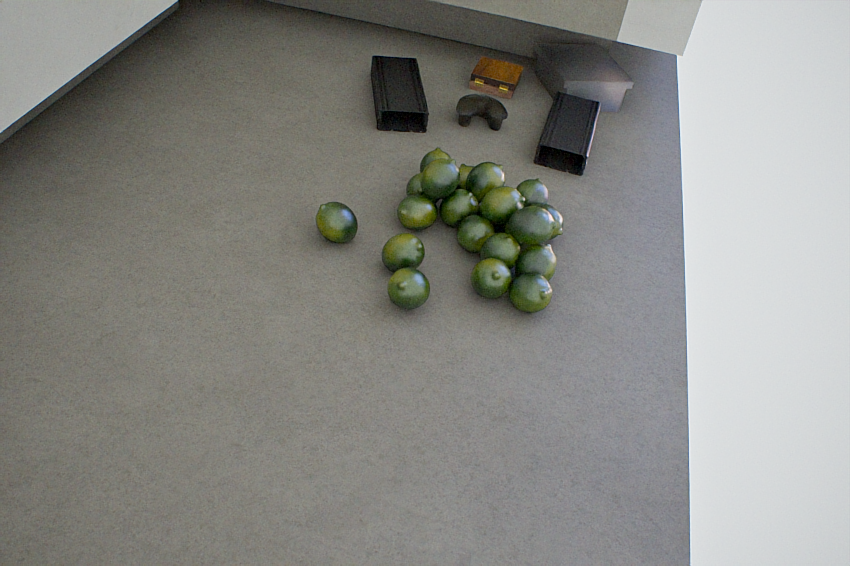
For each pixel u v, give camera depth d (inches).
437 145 51.08
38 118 47.92
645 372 37.73
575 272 42.89
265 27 61.49
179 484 29.97
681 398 36.71
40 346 34.23
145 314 36.52
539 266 40.13
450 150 50.81
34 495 28.76
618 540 30.49
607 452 33.75
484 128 53.52
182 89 52.63
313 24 62.96
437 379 35.77
